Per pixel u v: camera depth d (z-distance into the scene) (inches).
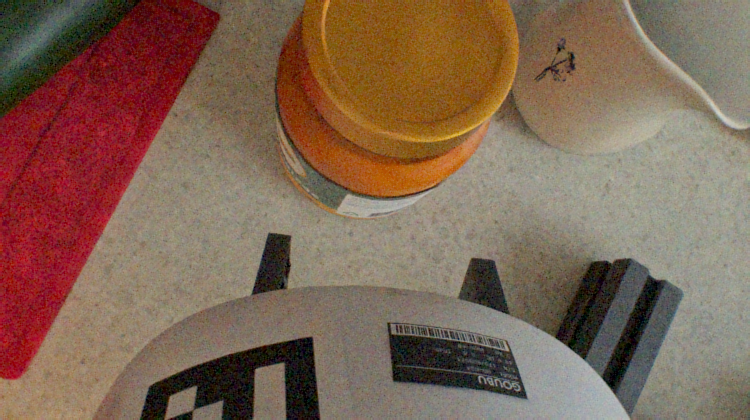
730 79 7.76
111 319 8.46
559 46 8.50
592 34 7.62
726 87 7.67
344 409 1.99
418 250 9.52
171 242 8.78
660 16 9.32
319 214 9.29
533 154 10.19
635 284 8.88
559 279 9.93
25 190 8.34
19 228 8.25
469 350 2.34
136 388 2.33
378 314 2.46
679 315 10.28
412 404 2.05
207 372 2.22
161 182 8.88
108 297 8.49
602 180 10.38
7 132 8.41
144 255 8.68
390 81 5.50
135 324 8.51
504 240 9.84
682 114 10.92
